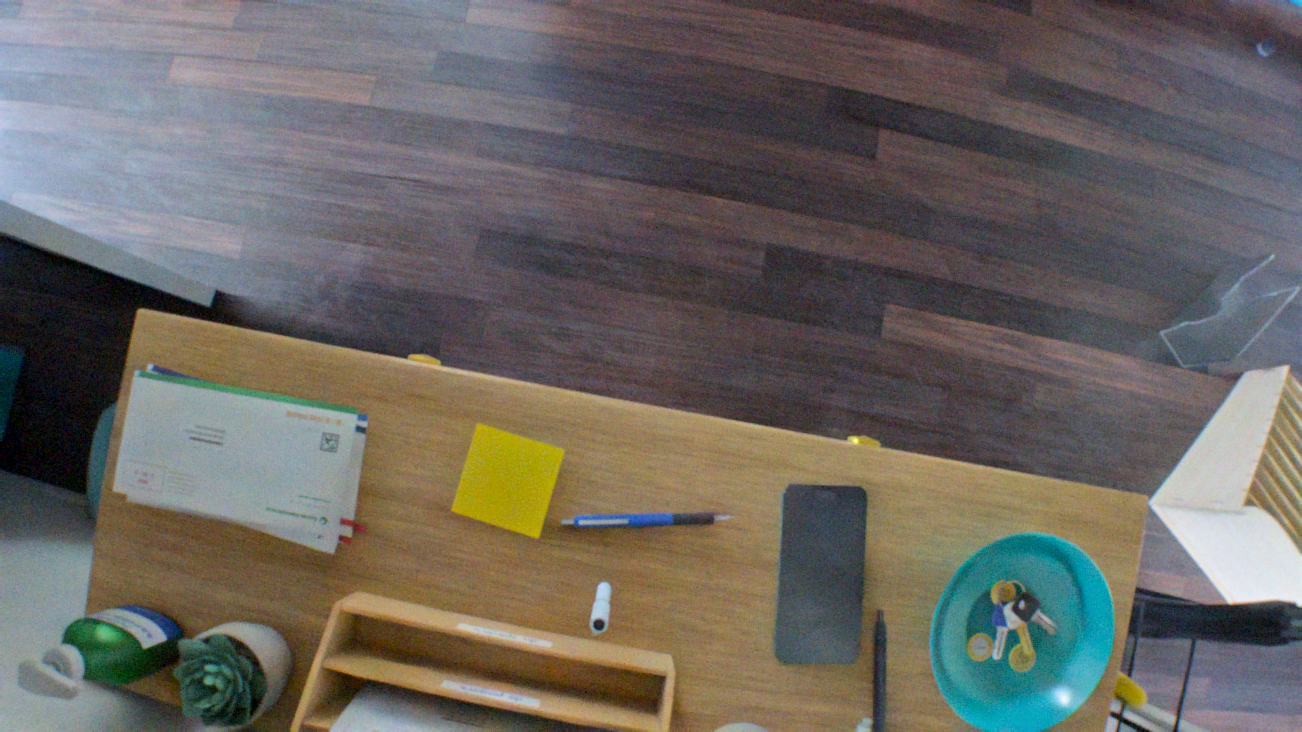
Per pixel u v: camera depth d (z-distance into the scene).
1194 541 1.407
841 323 1.474
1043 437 1.456
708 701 0.635
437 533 0.646
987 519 0.649
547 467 0.648
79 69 1.519
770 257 1.484
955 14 1.536
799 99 1.514
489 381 0.658
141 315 0.662
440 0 1.531
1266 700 1.405
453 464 0.652
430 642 0.630
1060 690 0.605
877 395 1.462
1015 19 1.537
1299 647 1.415
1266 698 1.405
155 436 0.638
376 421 0.655
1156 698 1.407
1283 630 0.772
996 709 0.607
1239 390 1.442
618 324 1.471
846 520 0.640
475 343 1.467
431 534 0.646
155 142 1.503
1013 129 1.513
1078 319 1.477
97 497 1.058
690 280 1.480
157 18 1.530
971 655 0.623
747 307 1.475
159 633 0.599
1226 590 1.423
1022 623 0.622
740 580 0.644
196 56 1.522
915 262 1.485
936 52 1.527
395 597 0.641
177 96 1.512
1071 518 0.649
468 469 0.647
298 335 1.467
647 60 1.520
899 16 1.533
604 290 1.477
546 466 0.648
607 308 1.474
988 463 1.451
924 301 1.478
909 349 1.470
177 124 1.506
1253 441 1.277
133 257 1.180
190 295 1.382
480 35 1.524
